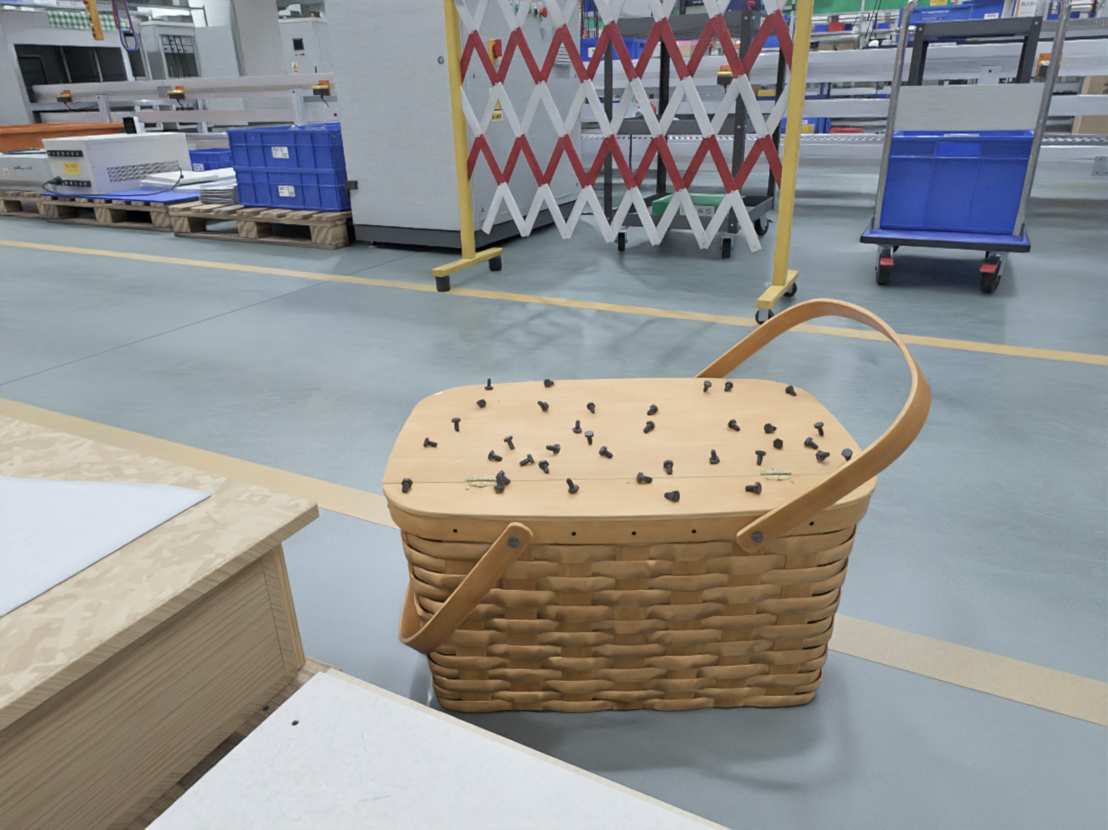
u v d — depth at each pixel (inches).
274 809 15.77
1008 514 44.47
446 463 29.67
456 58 91.21
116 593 19.91
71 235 145.57
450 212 115.26
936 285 93.98
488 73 90.36
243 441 56.57
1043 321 79.13
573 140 139.56
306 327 83.91
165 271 113.03
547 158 131.86
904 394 61.77
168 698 21.60
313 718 18.04
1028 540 41.93
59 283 107.35
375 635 35.95
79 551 21.64
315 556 42.23
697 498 26.67
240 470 52.12
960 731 29.80
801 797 27.23
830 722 30.38
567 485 27.78
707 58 151.19
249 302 94.74
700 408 34.06
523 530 25.65
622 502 26.54
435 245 118.98
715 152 81.88
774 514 25.27
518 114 121.03
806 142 170.95
